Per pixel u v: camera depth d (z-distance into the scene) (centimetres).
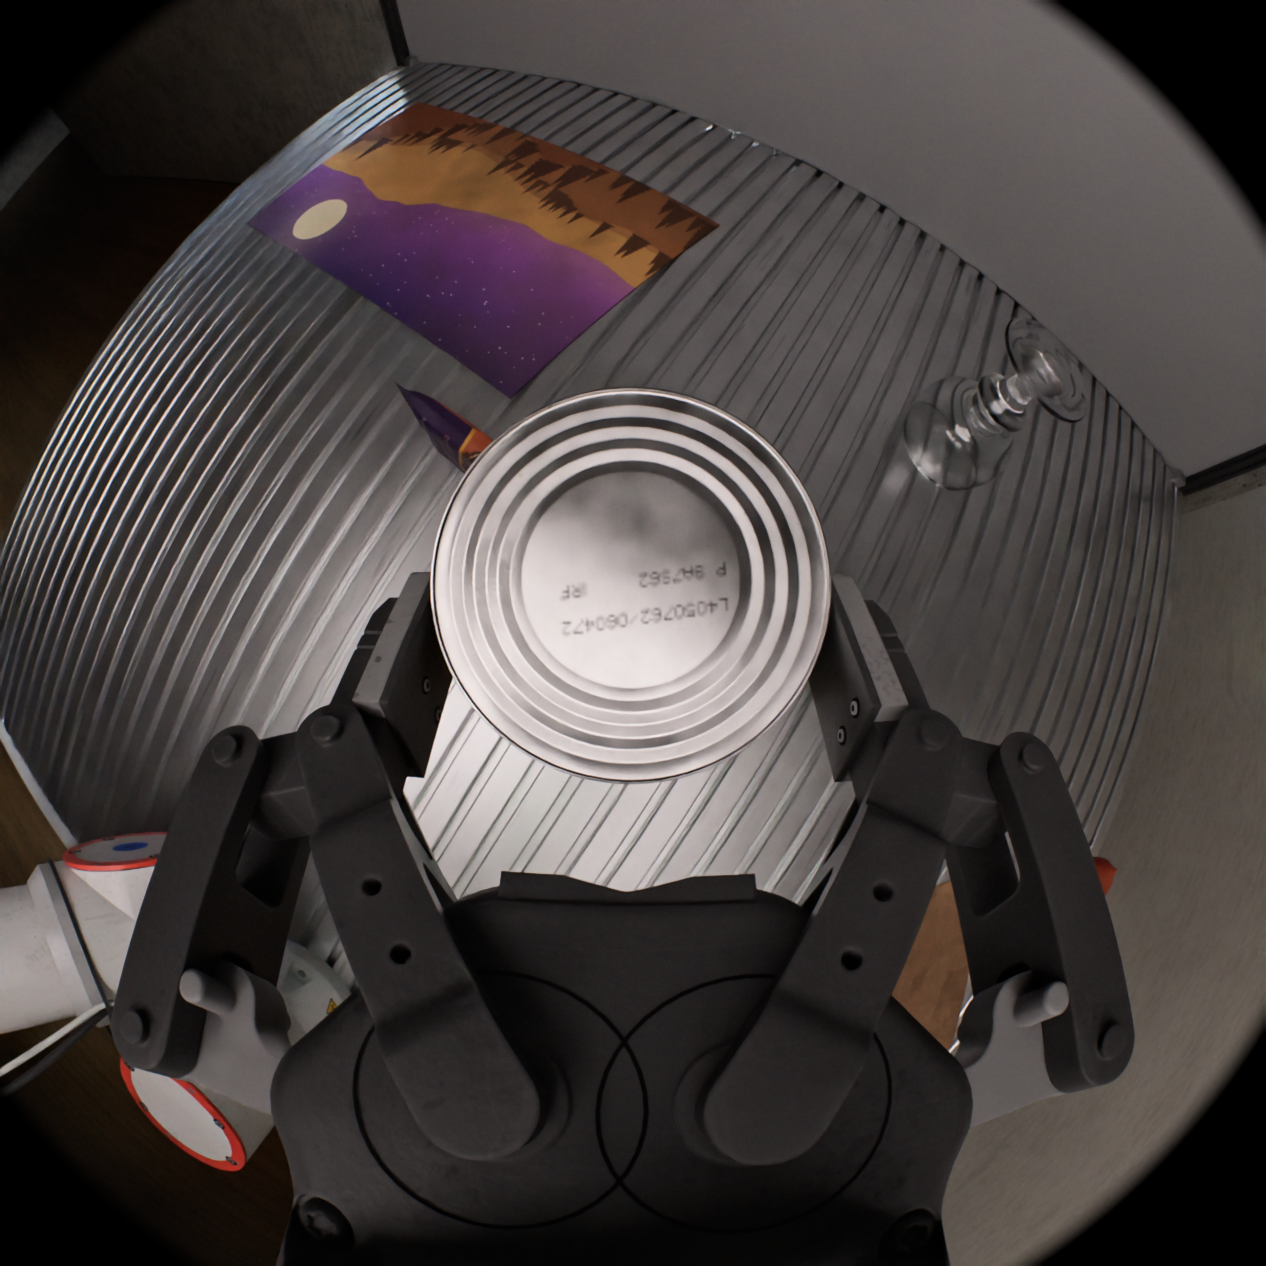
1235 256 16.2
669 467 10.2
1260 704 37.9
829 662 9.9
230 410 45.2
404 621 9.6
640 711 9.9
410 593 10.2
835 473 44.9
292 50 65.4
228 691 41.5
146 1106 17.1
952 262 48.8
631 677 9.9
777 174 49.3
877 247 48.4
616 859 42.2
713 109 47.9
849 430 45.4
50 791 39.1
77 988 14.8
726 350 45.9
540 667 10.1
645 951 5.4
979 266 48.2
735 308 46.5
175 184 144.3
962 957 40.2
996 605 44.1
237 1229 90.1
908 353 46.7
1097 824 42.6
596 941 5.5
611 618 10.0
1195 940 32.5
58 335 134.3
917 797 6.5
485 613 10.1
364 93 51.1
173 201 142.5
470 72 51.5
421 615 9.7
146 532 42.8
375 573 42.9
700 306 46.4
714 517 10.0
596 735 9.9
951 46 22.2
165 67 62.8
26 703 40.2
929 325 47.3
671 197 48.1
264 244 46.9
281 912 7.1
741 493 10.1
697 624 9.9
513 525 10.2
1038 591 44.7
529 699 10.0
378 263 46.2
